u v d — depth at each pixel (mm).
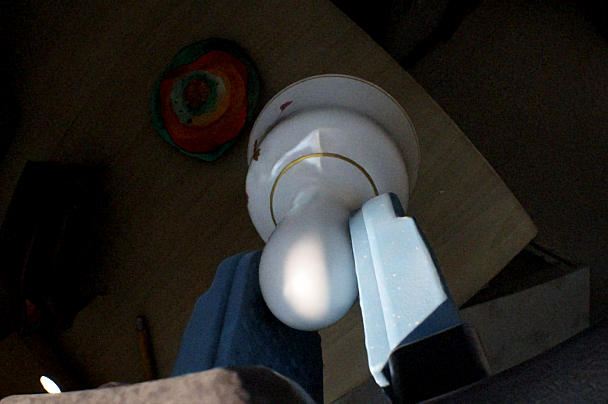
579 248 1096
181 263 317
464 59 1096
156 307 326
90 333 344
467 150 276
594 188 1067
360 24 584
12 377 253
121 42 305
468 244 283
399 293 52
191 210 311
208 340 62
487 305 450
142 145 312
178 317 324
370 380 481
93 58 311
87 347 347
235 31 291
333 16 279
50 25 316
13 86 331
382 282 56
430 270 53
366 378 306
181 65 285
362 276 61
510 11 1049
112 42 307
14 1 323
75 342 349
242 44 291
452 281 288
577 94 1044
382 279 56
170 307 324
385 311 51
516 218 276
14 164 339
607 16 901
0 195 348
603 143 1045
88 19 308
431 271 53
